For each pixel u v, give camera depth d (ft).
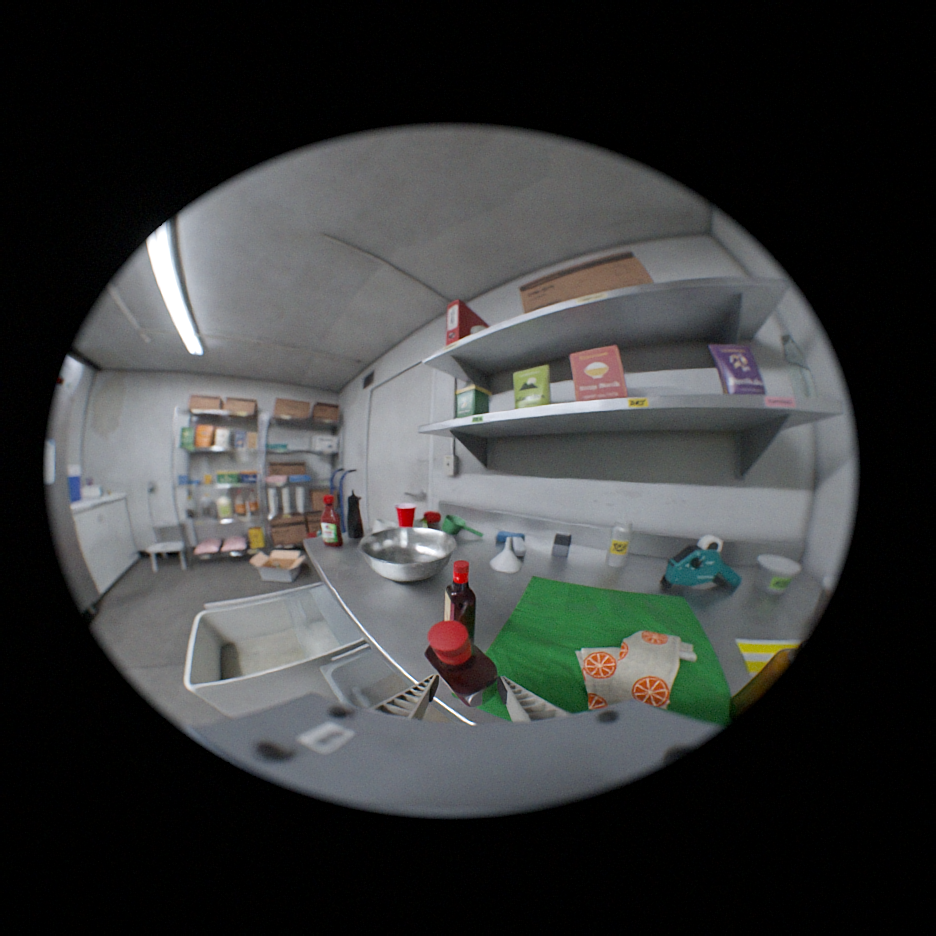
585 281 1.087
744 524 0.842
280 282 1.884
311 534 6.092
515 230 1.334
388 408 5.087
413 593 1.239
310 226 0.964
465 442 2.608
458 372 2.873
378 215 1.050
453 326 2.218
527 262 1.947
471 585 1.367
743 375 0.563
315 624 1.703
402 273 2.277
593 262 0.963
